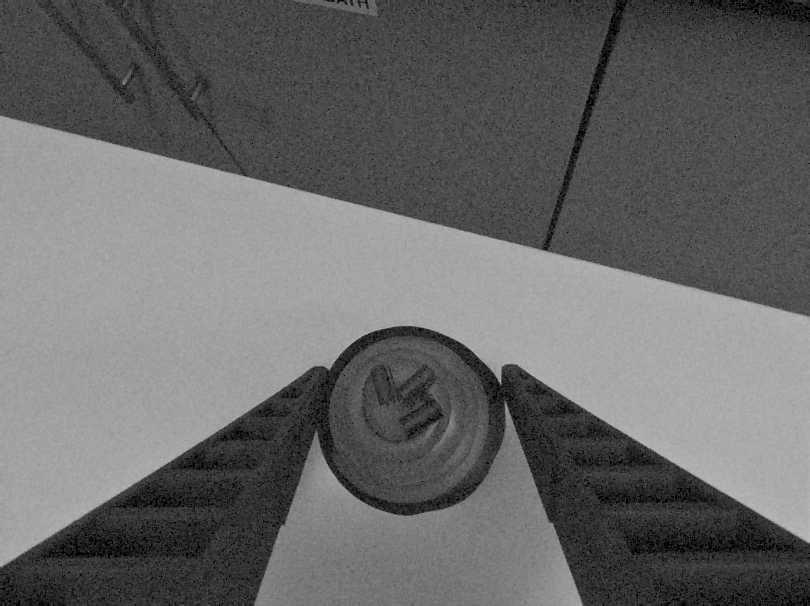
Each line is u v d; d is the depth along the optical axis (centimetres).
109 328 24.8
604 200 58.1
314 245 25.1
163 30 56.7
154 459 22.6
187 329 24.4
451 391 16.8
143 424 23.1
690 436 20.6
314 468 21.8
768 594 8.0
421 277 24.0
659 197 54.3
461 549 20.2
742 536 9.2
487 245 24.1
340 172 73.1
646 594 7.2
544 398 14.8
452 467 16.9
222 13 50.9
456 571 20.0
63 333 25.0
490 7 40.0
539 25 40.0
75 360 24.5
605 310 22.6
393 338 18.9
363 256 24.6
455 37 43.9
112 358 24.3
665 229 59.2
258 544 10.2
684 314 22.2
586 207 60.5
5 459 23.3
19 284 26.1
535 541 20.0
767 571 7.9
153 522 9.3
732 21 34.7
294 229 25.5
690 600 8.0
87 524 9.2
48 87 79.7
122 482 22.4
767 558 8.0
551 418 13.4
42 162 28.4
